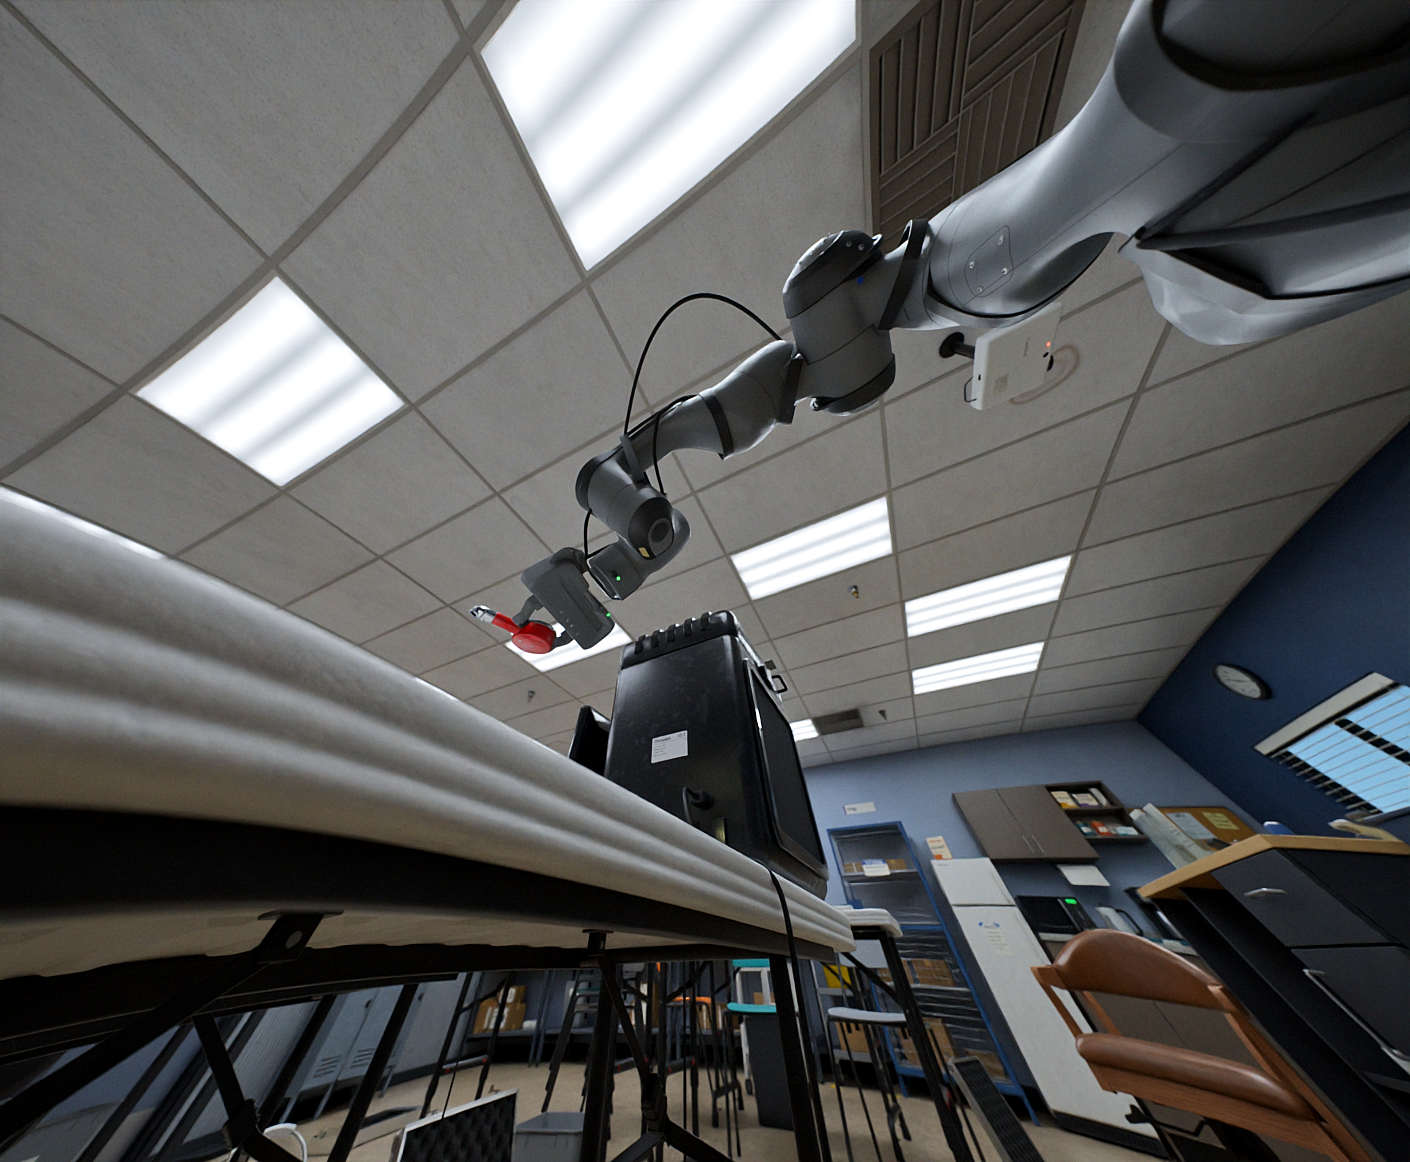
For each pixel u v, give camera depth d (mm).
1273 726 3390
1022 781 4656
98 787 90
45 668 84
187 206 1615
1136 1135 2983
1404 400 2222
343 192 1551
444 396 2034
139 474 2370
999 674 4004
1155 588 3127
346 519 2572
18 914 99
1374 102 203
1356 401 2208
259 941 392
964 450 2281
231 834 119
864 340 478
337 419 2120
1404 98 205
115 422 2173
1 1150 1261
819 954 588
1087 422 2194
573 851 177
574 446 2225
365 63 1376
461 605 3176
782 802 620
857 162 1497
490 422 2127
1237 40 201
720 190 1529
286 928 299
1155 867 3930
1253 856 1438
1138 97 222
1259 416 2225
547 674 3929
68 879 101
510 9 1299
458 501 2478
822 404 565
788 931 370
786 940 486
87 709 85
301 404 2071
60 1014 376
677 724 683
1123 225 264
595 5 1292
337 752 114
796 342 523
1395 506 2421
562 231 1598
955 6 1328
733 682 688
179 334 1889
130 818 108
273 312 1809
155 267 1739
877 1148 1919
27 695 82
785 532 2676
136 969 402
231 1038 3744
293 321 1828
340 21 1336
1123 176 243
